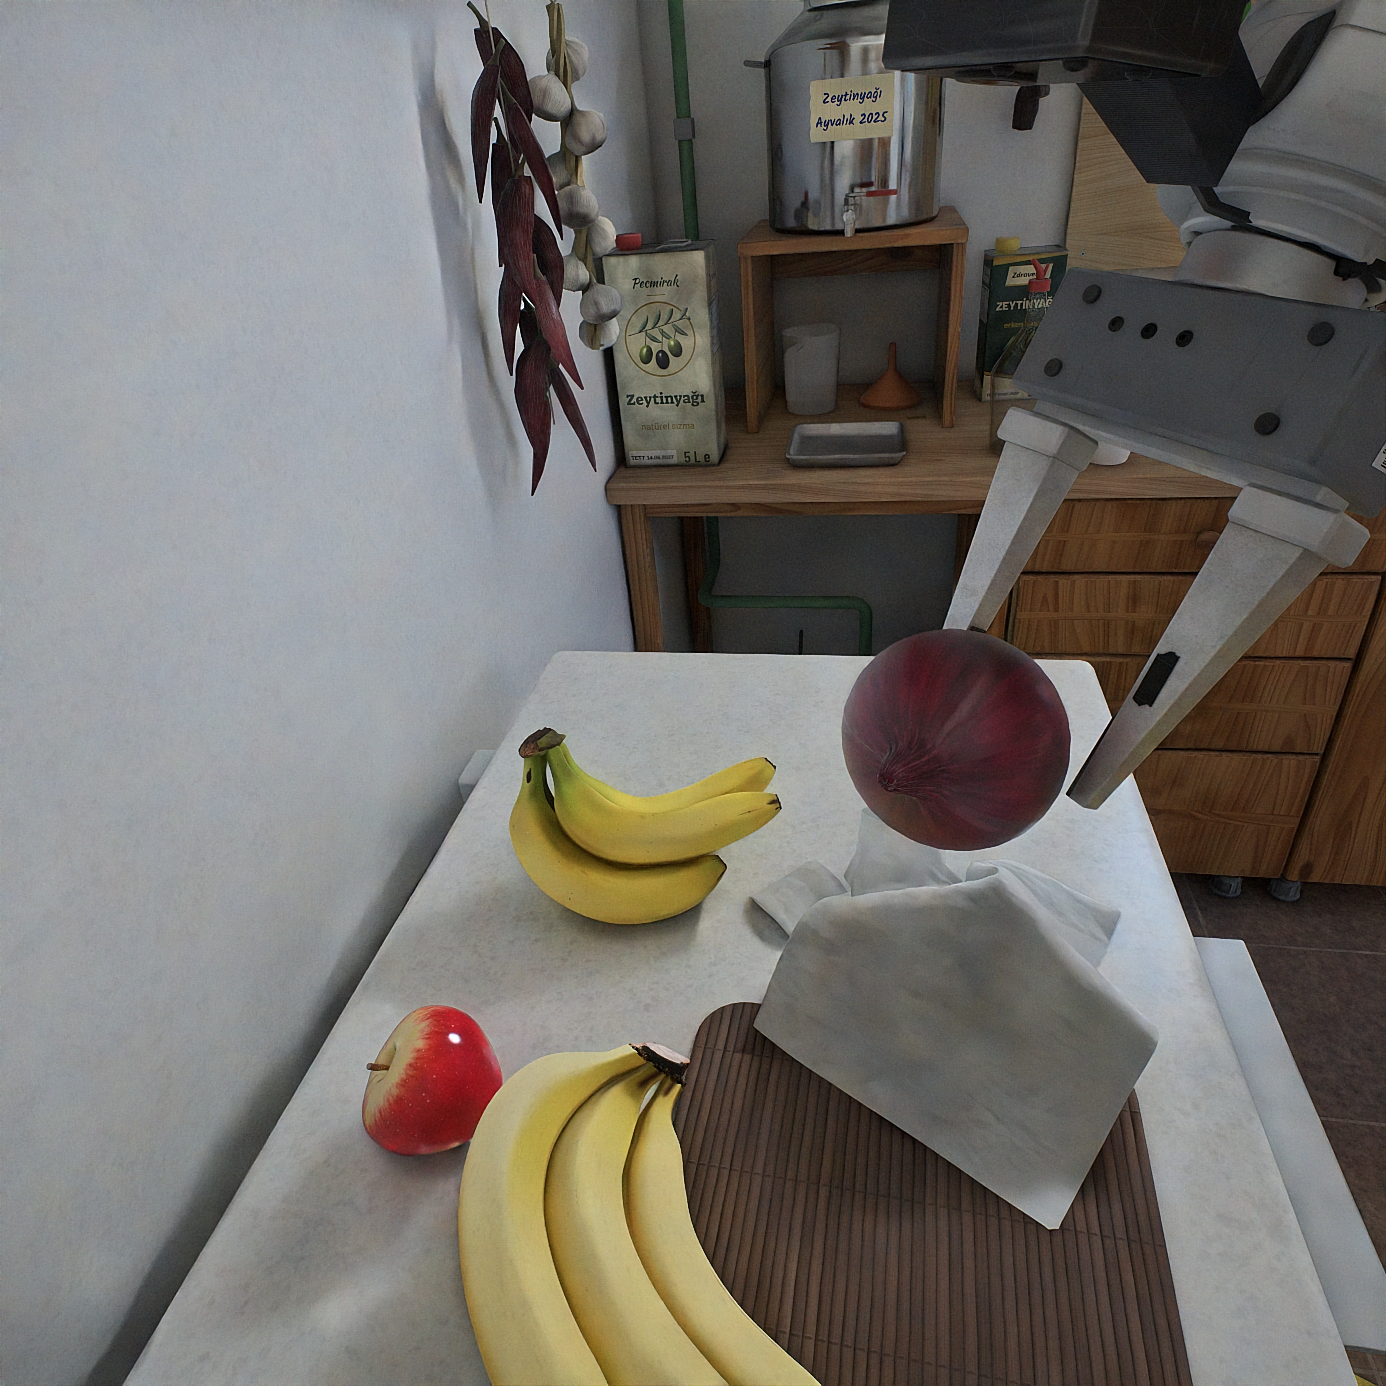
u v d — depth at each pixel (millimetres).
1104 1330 405
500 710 1038
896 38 225
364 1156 507
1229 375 267
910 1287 426
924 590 2007
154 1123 542
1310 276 263
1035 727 289
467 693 951
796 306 1747
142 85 515
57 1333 479
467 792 836
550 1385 342
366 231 743
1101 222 1577
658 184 1679
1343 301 267
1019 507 338
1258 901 1709
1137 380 290
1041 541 1370
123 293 505
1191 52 194
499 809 757
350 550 731
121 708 511
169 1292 557
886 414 1607
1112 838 671
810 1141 489
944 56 213
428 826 873
